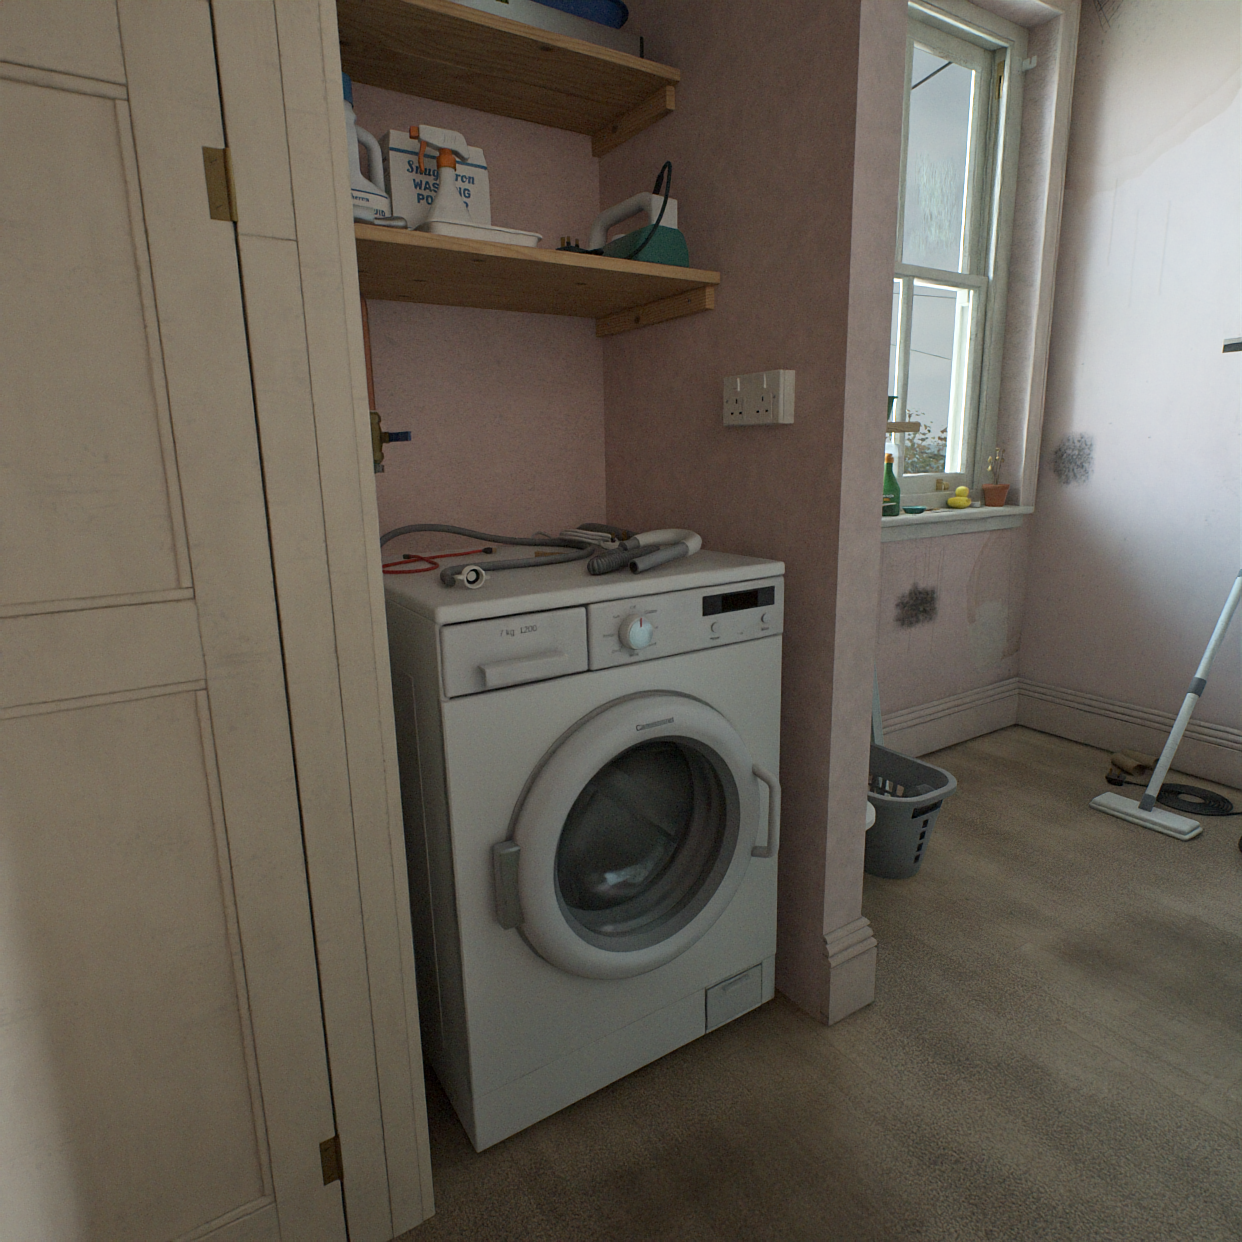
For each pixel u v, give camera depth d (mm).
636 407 1714
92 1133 851
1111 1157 1171
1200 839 2103
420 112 1505
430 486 1638
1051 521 2800
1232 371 2294
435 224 1180
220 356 786
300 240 806
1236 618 2362
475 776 1061
